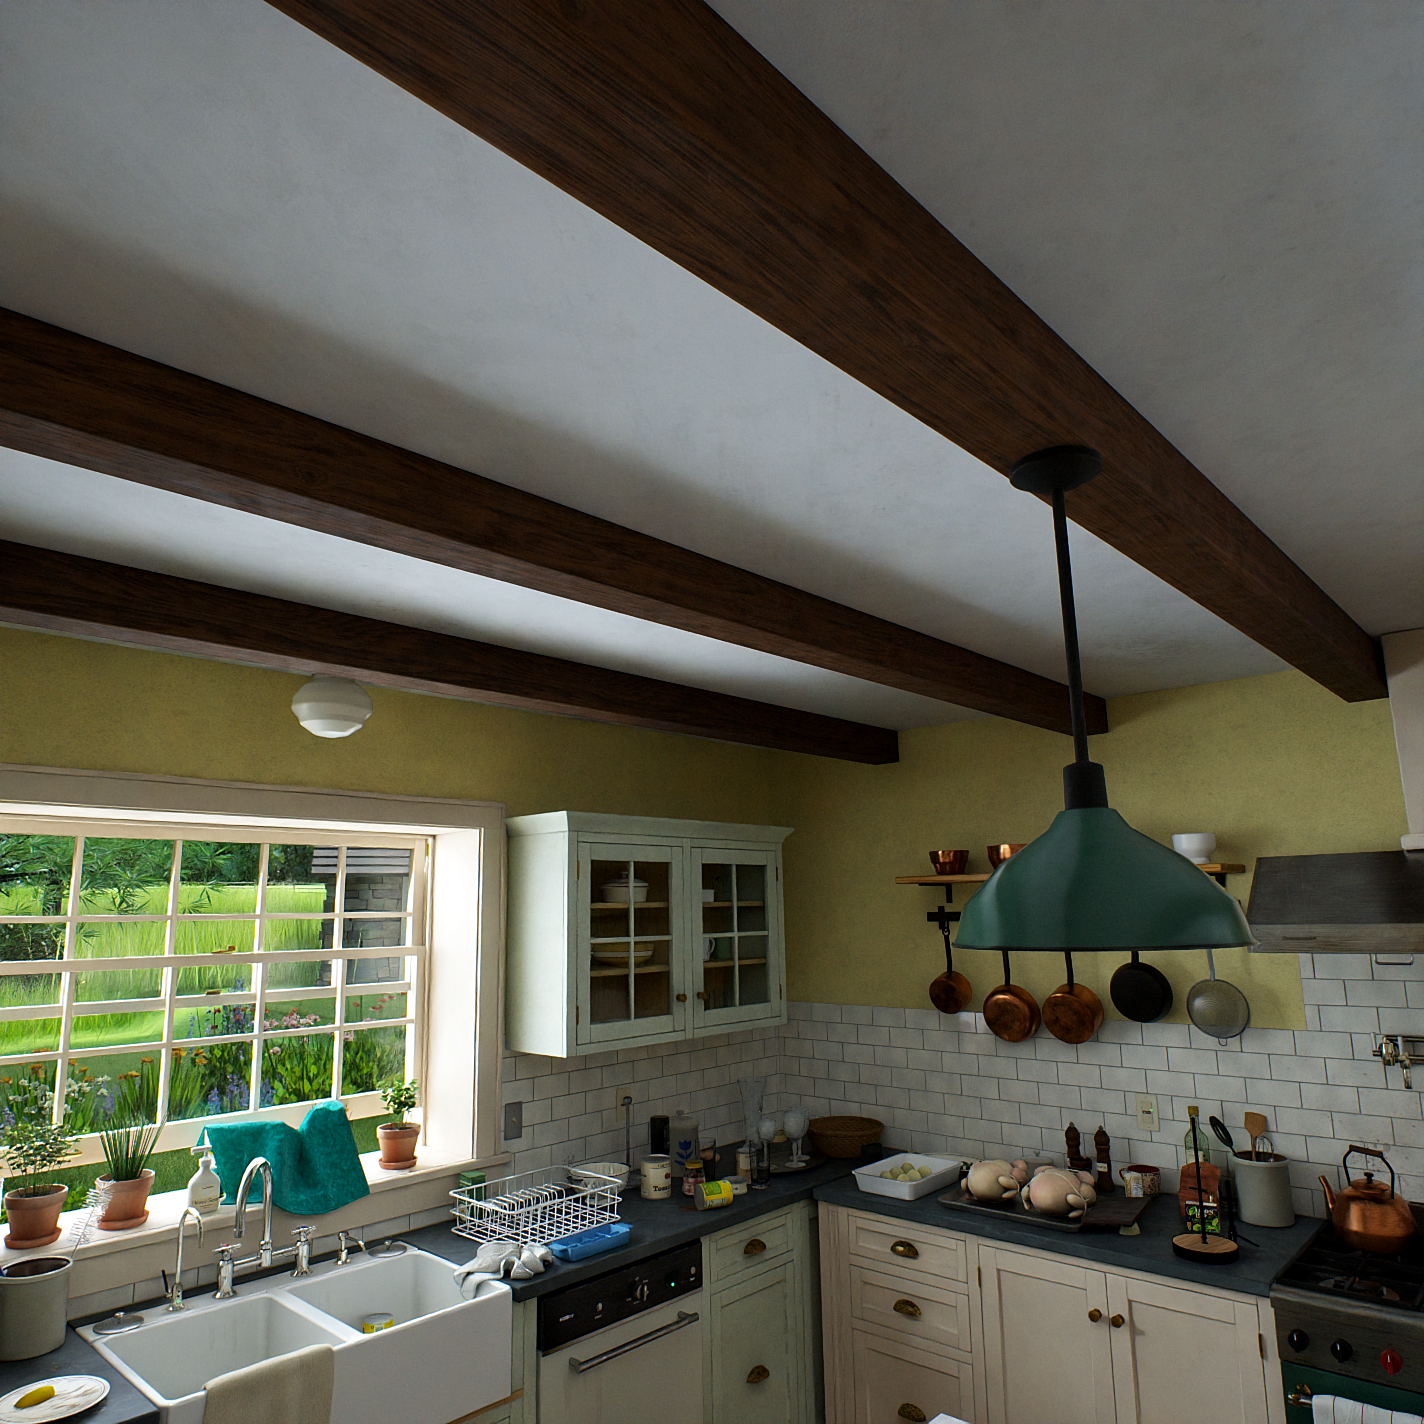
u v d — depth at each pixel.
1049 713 3.138
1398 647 2.677
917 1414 2.970
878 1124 3.846
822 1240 3.300
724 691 3.283
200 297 1.138
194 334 1.211
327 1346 2.122
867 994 4.021
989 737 3.802
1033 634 2.652
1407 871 2.547
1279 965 3.034
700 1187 3.109
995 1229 2.876
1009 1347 2.838
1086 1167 3.132
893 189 0.963
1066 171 0.966
